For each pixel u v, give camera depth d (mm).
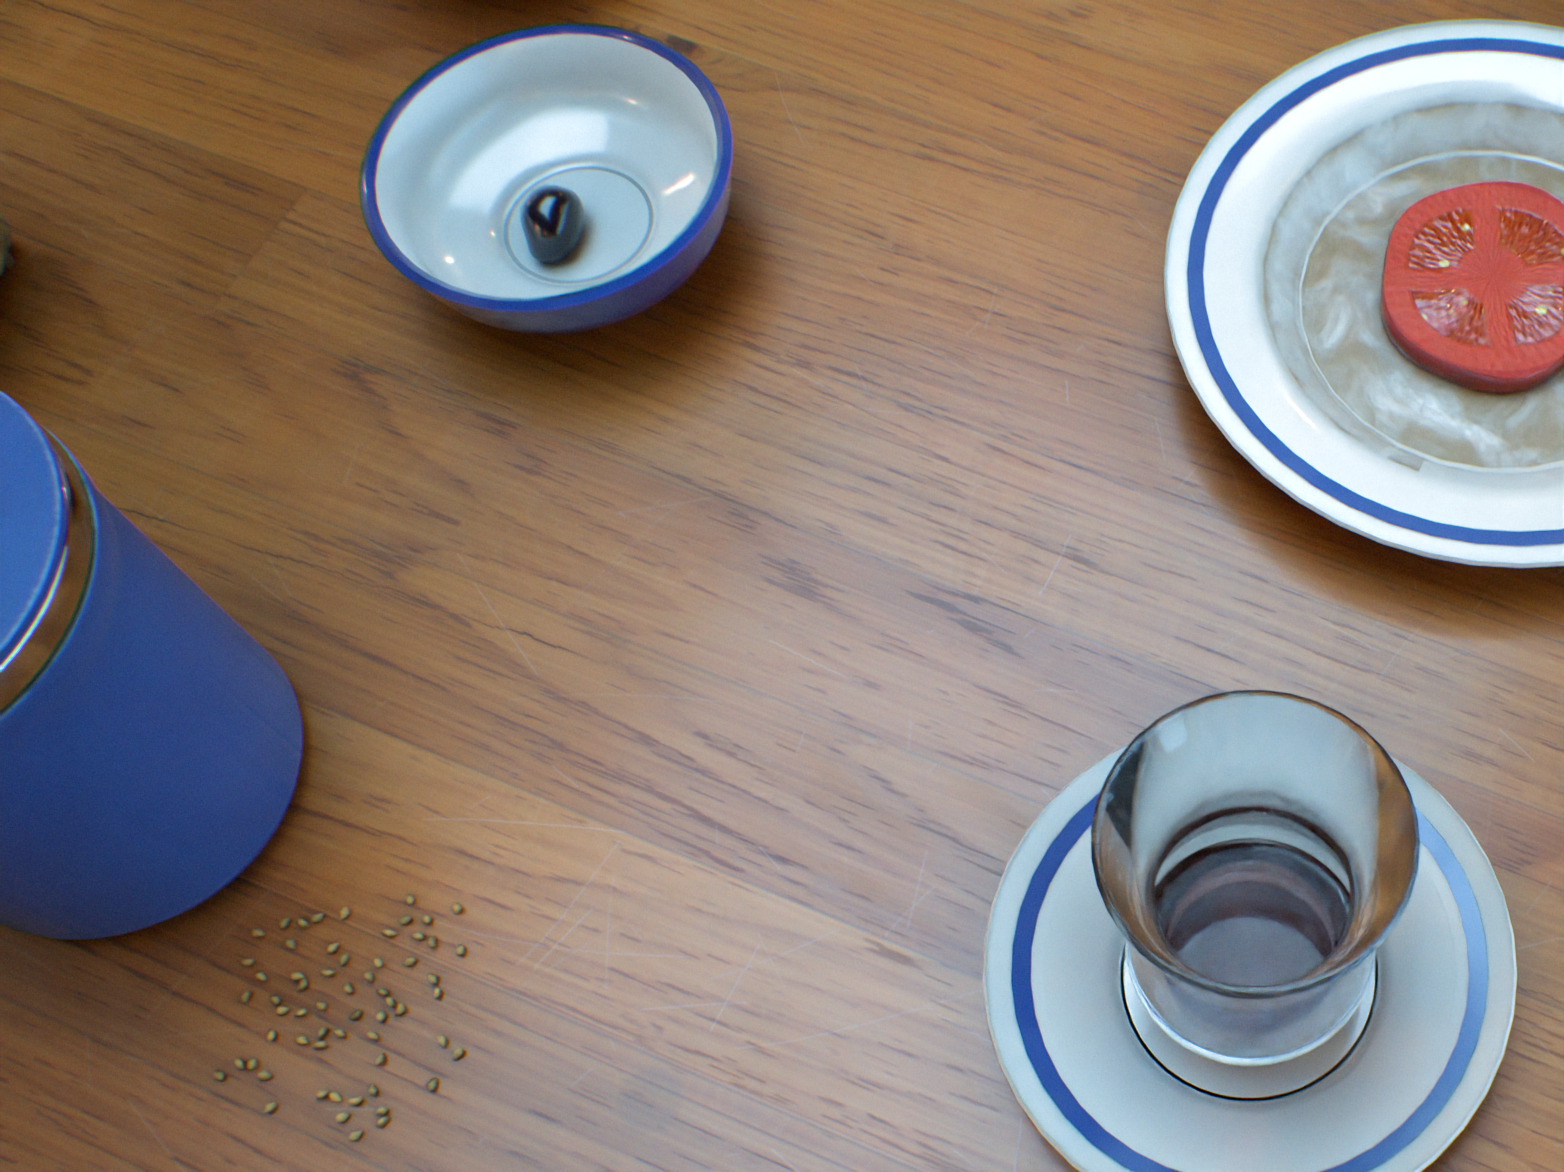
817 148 477
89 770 336
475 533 429
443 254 446
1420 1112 361
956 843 398
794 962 387
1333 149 460
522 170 461
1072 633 420
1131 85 487
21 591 307
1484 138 470
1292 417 424
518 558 426
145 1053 378
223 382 445
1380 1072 369
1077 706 412
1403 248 450
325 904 391
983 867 396
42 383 445
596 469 436
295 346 450
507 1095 375
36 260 460
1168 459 439
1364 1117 363
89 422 440
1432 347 438
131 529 348
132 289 456
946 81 487
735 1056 379
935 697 413
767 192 471
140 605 339
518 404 444
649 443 439
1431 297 444
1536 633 421
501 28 493
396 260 423
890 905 392
